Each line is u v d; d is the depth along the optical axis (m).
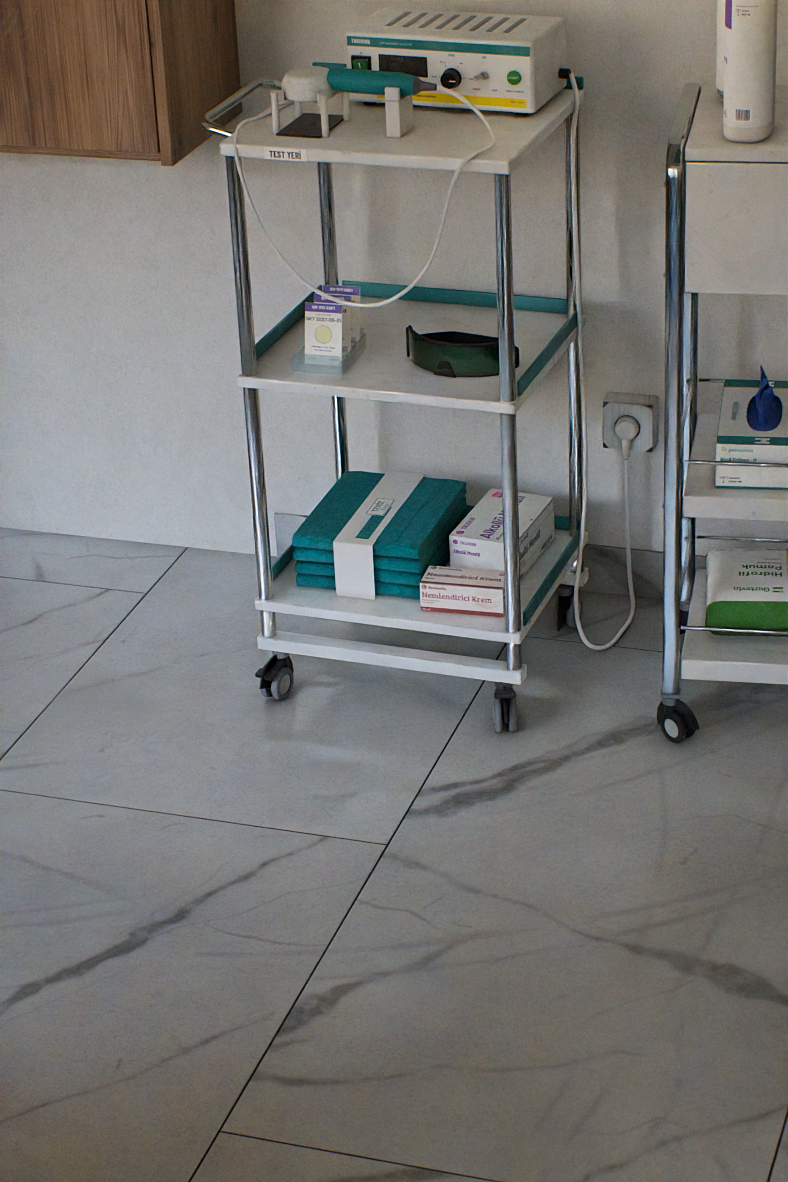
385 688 3.609
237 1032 2.892
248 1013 2.924
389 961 3.005
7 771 3.445
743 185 3.069
